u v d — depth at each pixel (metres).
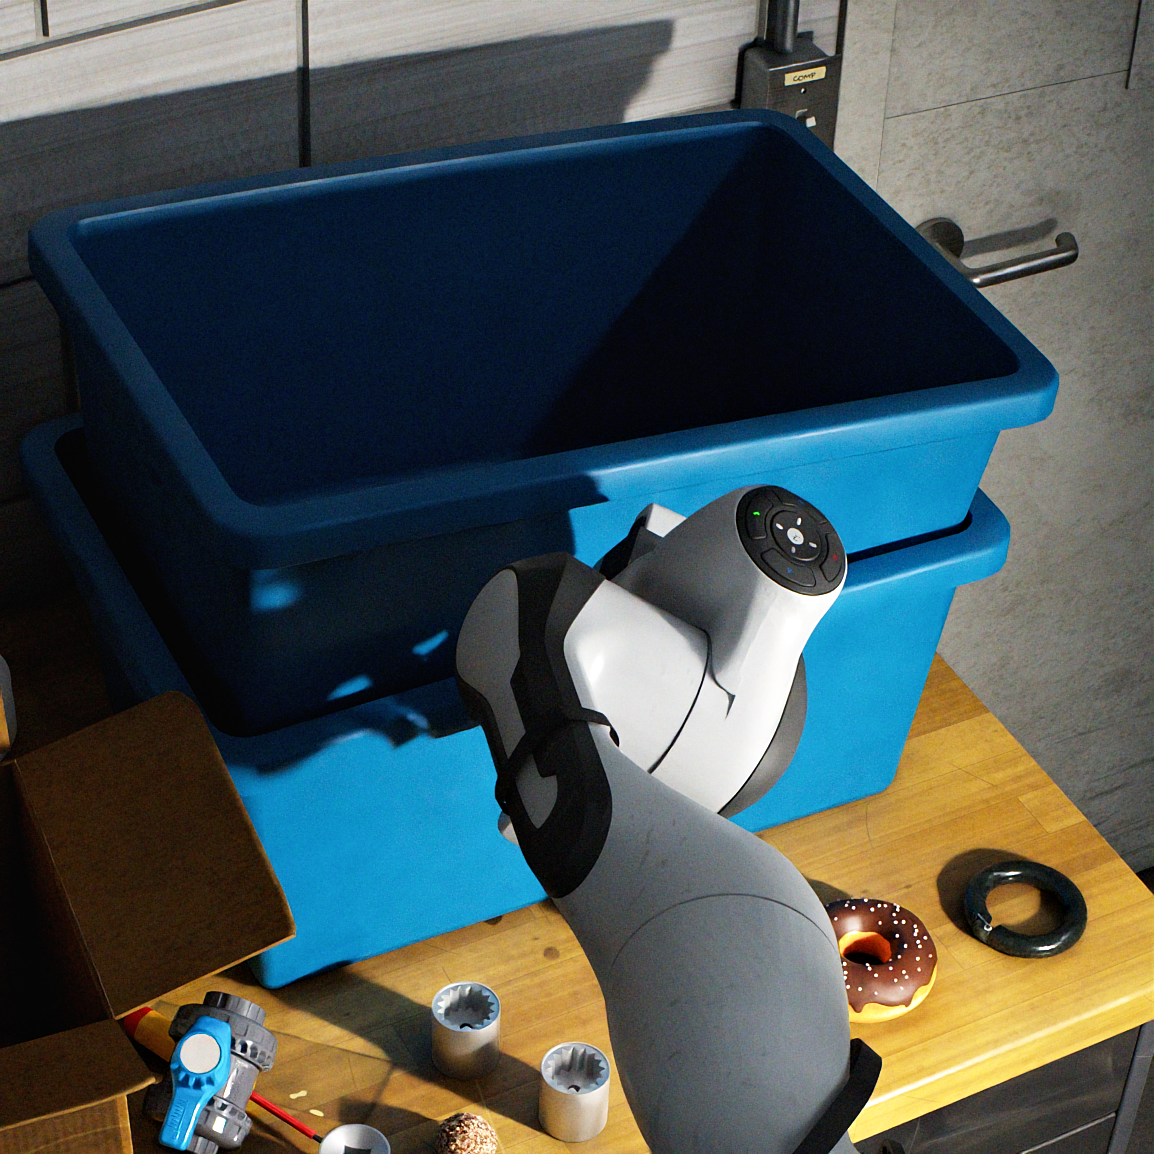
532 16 2.095
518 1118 1.939
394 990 2.011
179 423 1.705
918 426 1.805
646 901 1.312
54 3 1.894
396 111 2.104
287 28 2.002
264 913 1.671
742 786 1.507
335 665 1.784
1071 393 2.699
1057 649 2.978
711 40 2.191
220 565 1.731
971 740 2.192
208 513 1.648
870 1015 1.980
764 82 2.199
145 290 1.918
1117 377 2.713
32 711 2.190
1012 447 2.716
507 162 1.979
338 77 2.056
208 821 1.723
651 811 1.341
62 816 1.752
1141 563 2.942
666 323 2.135
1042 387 1.836
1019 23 2.322
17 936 1.905
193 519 1.668
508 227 2.016
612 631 1.473
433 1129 1.931
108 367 1.748
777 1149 1.239
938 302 1.923
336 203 1.940
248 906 1.677
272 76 2.028
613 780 1.356
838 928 2.008
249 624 1.731
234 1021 1.867
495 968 2.026
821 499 1.858
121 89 1.975
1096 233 2.554
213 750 1.756
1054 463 2.762
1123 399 2.741
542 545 1.778
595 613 1.472
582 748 1.370
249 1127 1.888
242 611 1.725
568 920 1.365
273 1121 1.932
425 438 2.108
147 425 1.706
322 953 1.990
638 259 2.085
